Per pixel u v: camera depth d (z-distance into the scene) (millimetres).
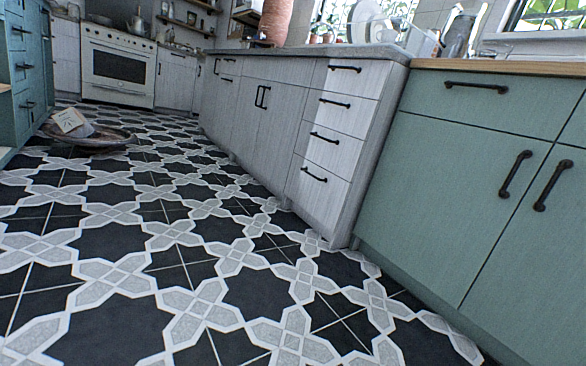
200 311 742
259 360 648
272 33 2032
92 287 731
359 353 736
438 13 1347
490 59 780
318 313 840
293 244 1200
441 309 970
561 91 672
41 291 683
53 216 982
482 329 865
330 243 1221
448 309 951
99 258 839
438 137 919
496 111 783
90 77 2973
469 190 840
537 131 709
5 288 667
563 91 669
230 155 2205
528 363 771
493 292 786
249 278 917
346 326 817
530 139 720
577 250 647
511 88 755
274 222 1360
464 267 850
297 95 1409
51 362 539
